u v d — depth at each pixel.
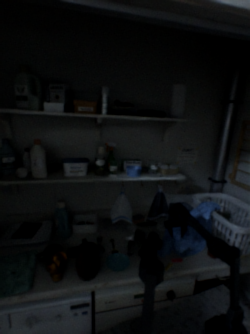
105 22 1.261
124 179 1.273
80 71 1.306
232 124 1.555
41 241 1.248
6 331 0.914
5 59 1.193
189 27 0.526
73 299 0.954
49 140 1.380
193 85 1.513
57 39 1.227
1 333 0.911
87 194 1.558
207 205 1.336
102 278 1.022
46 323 0.955
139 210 1.688
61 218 1.324
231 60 1.529
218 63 1.511
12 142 1.329
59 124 1.366
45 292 0.928
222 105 1.618
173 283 1.081
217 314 0.965
